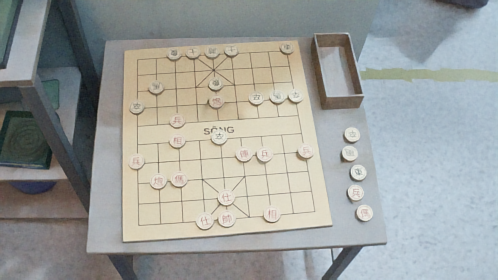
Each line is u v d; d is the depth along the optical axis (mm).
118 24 1179
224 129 1081
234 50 1166
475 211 1490
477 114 1658
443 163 1564
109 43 1189
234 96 1120
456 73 1735
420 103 1667
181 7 1144
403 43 1786
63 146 1007
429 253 1423
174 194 1008
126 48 1183
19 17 872
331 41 1187
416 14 1858
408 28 1822
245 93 1125
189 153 1051
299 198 1015
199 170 1034
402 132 1610
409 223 1465
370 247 1427
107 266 1371
